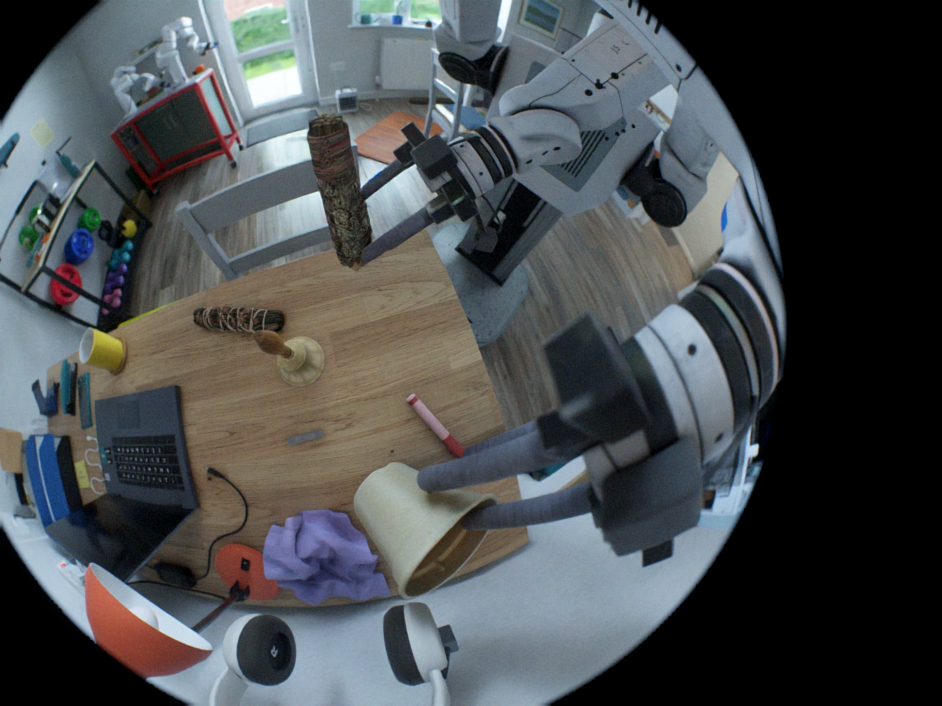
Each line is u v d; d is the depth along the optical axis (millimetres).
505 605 162
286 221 1409
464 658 88
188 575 227
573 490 75
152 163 1739
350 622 207
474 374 378
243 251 1345
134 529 182
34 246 428
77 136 610
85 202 943
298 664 102
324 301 422
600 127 122
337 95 1689
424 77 1752
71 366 374
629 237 1450
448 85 1863
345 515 281
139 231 1324
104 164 1072
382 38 1314
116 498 253
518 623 115
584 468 494
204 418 355
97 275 1162
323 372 383
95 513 174
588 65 74
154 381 373
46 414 288
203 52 874
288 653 72
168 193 1622
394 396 370
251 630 73
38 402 266
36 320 540
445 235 1043
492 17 139
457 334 400
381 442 348
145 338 403
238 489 315
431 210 211
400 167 244
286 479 327
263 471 330
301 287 431
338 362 388
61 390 303
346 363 387
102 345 322
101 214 1164
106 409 332
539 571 198
